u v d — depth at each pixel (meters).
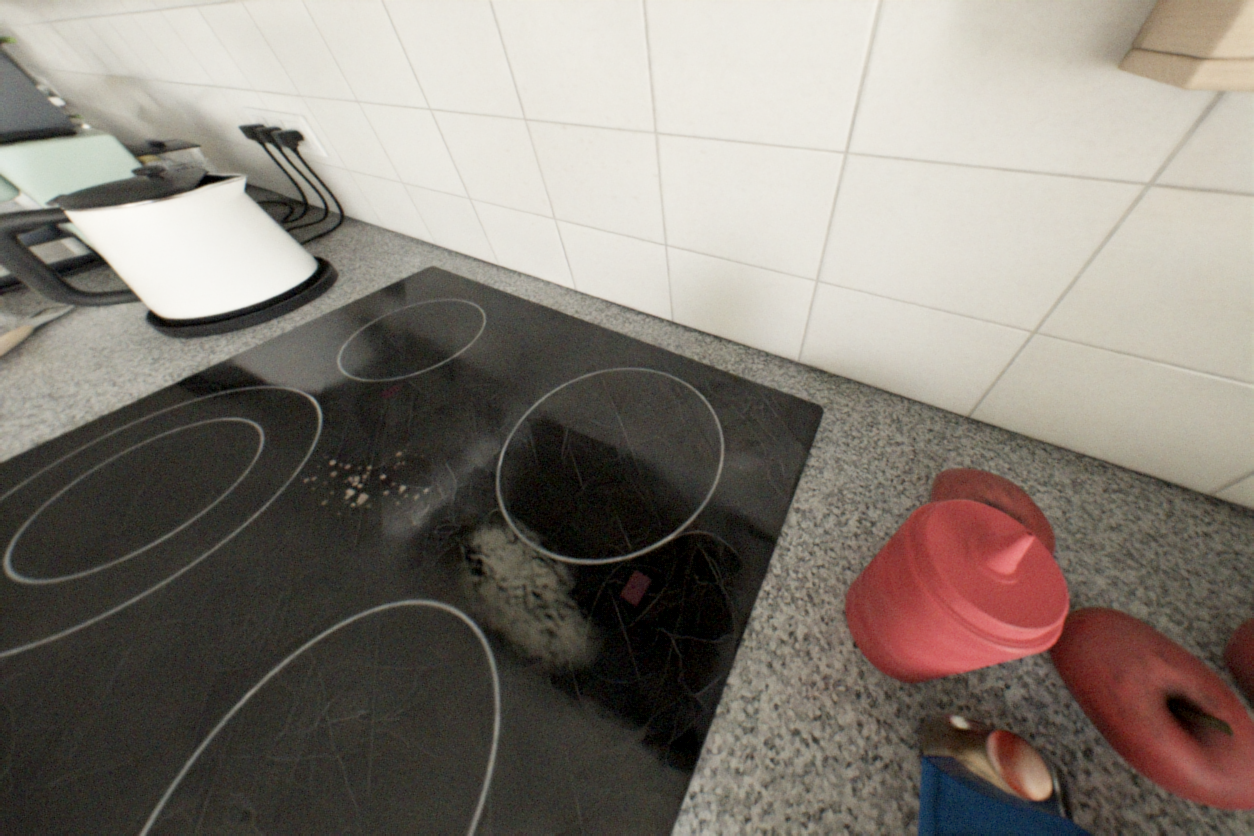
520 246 0.559
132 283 0.456
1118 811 0.184
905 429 0.360
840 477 0.323
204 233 0.457
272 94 0.639
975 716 0.211
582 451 0.343
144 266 0.442
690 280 0.434
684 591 0.257
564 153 0.409
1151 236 0.227
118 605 0.256
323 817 0.185
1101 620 0.210
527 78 0.373
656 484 0.317
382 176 0.629
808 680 0.223
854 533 0.287
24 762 0.201
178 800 0.190
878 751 0.201
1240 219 0.206
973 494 0.262
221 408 0.390
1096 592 0.255
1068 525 0.289
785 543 0.283
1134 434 0.302
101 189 0.430
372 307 0.530
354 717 0.212
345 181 0.707
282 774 0.196
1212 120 0.191
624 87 0.330
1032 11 0.197
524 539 0.284
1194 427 0.279
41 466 0.341
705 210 0.367
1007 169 0.241
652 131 0.343
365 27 0.437
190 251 0.453
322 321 0.506
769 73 0.271
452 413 0.380
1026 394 0.325
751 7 0.253
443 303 0.535
